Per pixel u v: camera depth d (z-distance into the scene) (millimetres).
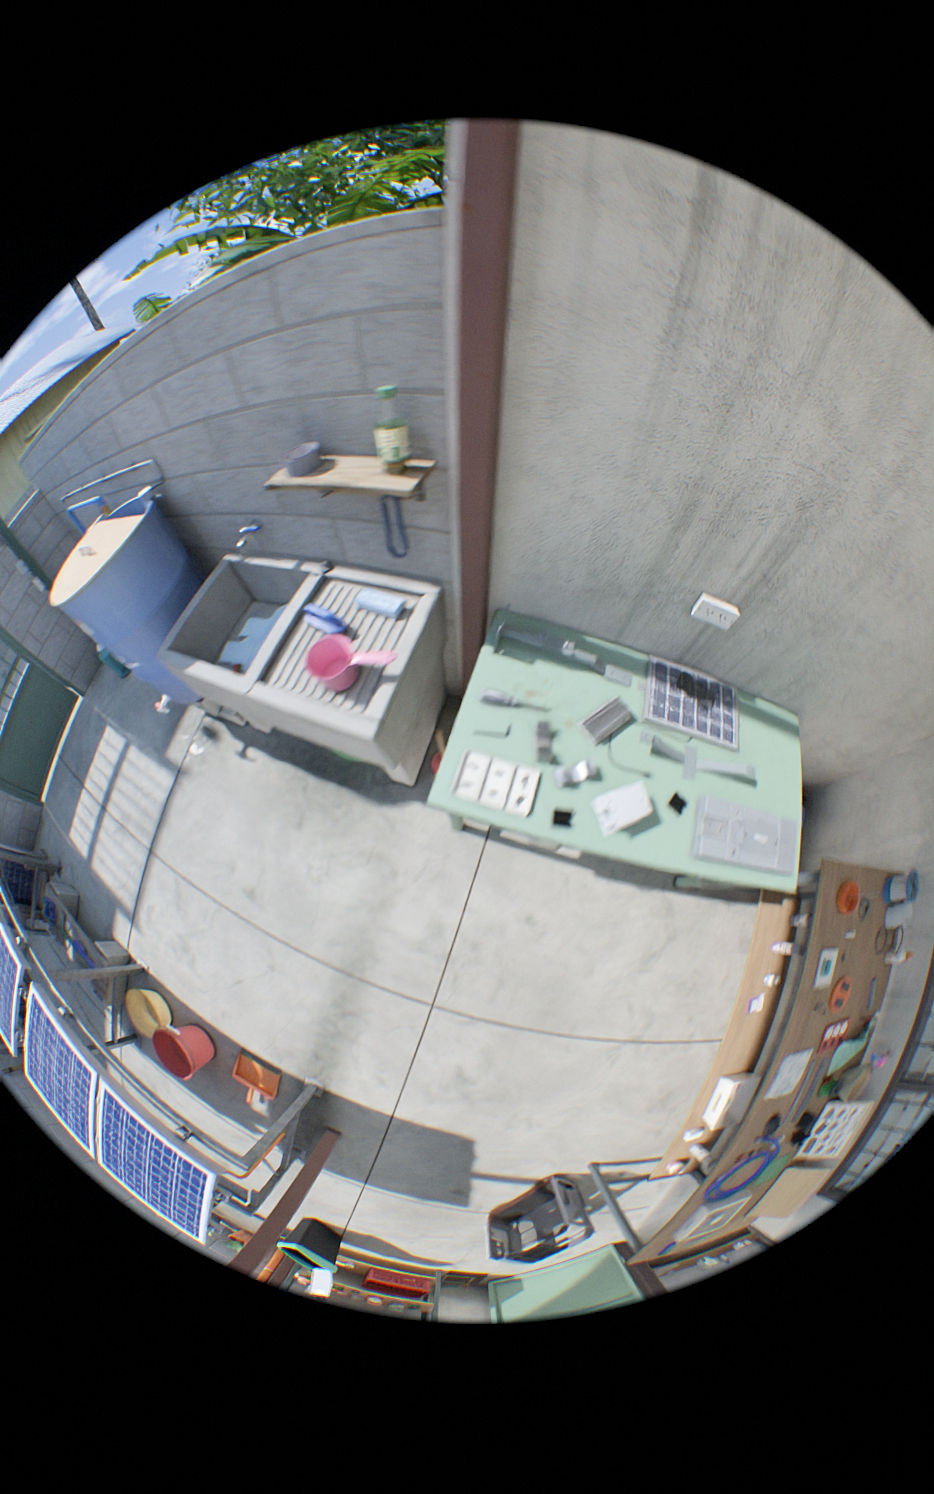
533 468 679
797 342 198
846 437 290
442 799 907
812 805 1463
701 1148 666
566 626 1131
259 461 780
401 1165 854
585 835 879
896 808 851
